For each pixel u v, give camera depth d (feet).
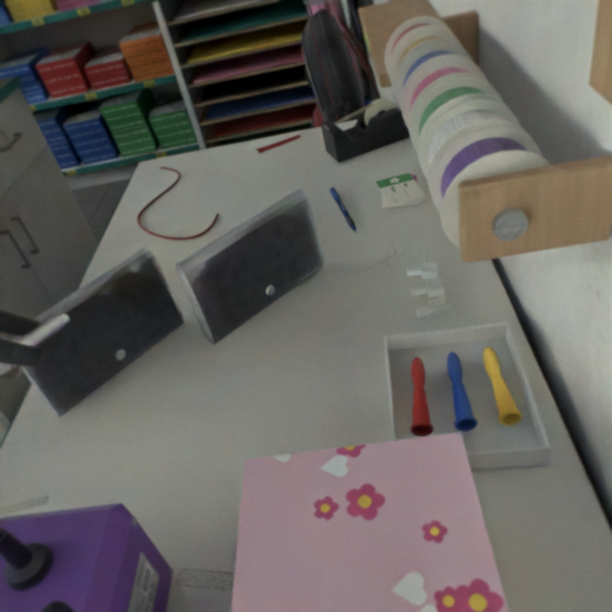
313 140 3.634
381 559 1.209
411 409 1.859
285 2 9.659
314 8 6.007
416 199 2.800
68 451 2.035
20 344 1.162
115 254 3.033
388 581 1.172
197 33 9.220
